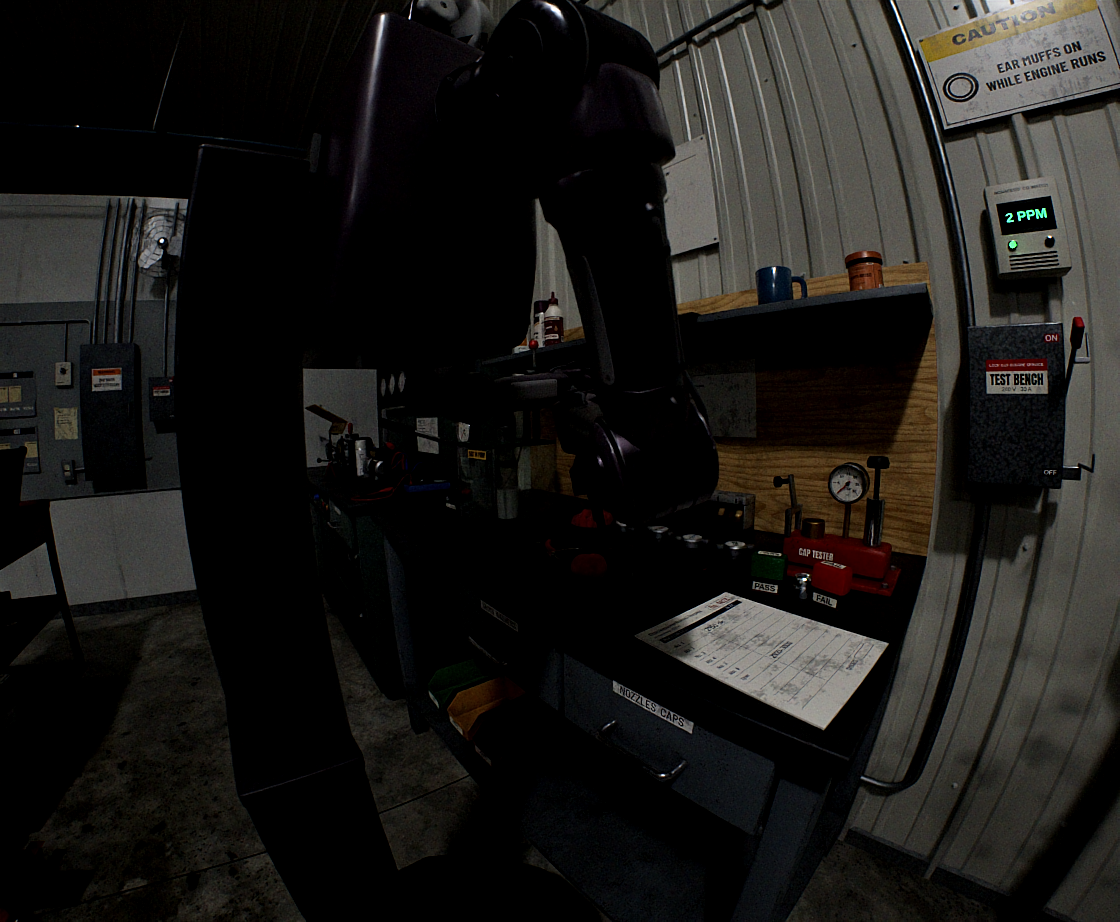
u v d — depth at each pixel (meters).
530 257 0.329
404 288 0.275
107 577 1.958
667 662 0.479
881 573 0.585
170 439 2.241
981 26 0.428
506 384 0.804
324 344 0.308
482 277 0.308
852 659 0.415
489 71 0.219
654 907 0.592
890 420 0.743
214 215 0.231
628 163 0.220
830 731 0.311
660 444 0.296
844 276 0.787
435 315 0.300
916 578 0.601
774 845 0.340
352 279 0.251
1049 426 0.448
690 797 0.419
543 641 0.643
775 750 0.328
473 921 0.529
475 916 0.540
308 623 0.291
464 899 0.577
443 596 1.717
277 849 0.240
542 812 0.889
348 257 0.243
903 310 0.586
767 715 0.355
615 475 0.304
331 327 0.270
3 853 0.368
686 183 1.102
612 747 0.470
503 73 0.211
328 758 0.290
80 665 1.147
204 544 0.242
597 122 0.205
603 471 0.316
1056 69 0.357
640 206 0.234
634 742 0.494
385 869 0.304
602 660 0.520
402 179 0.248
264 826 0.237
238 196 0.240
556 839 0.799
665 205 1.171
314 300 0.301
